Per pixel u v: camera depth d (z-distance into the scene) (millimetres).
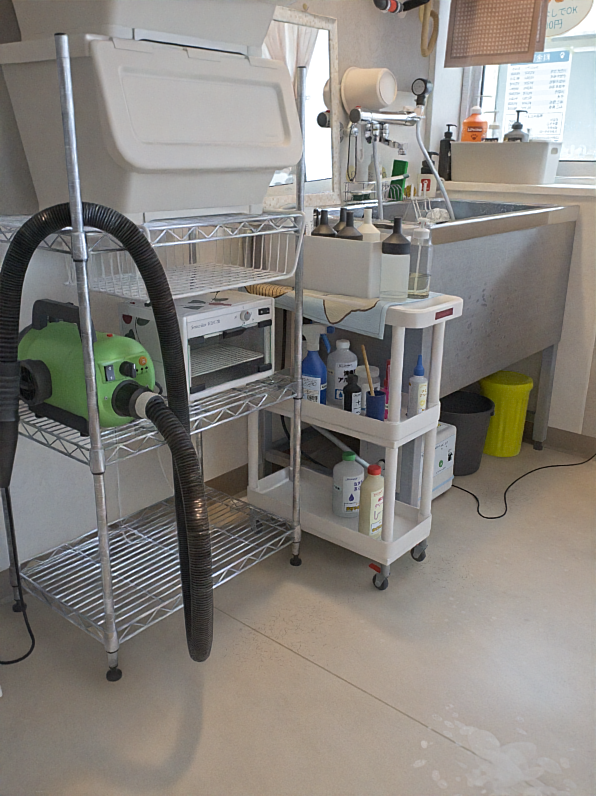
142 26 1277
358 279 1637
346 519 1935
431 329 1835
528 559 1954
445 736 1363
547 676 1522
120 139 1218
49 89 1323
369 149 2452
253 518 2041
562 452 2635
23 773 1276
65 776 1271
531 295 2265
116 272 1787
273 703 1437
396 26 2421
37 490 1750
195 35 1366
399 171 2510
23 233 1221
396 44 2442
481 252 1951
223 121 1408
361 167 2440
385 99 2246
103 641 1485
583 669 1544
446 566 1911
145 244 1253
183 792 1241
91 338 1276
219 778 1269
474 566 1914
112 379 1336
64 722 1387
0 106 1491
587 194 2373
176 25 1324
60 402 1394
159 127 1294
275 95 1520
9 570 1679
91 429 1324
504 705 1441
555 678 1516
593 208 2382
